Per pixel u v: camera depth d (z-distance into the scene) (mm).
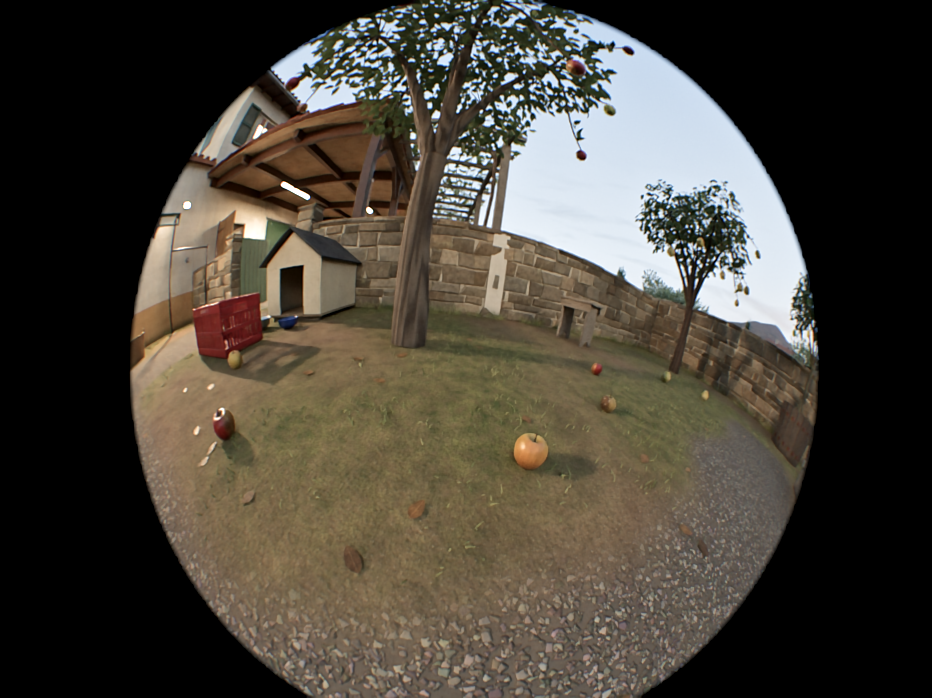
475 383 695
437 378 687
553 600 140
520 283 2218
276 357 599
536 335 1751
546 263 2176
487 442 432
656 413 644
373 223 1671
